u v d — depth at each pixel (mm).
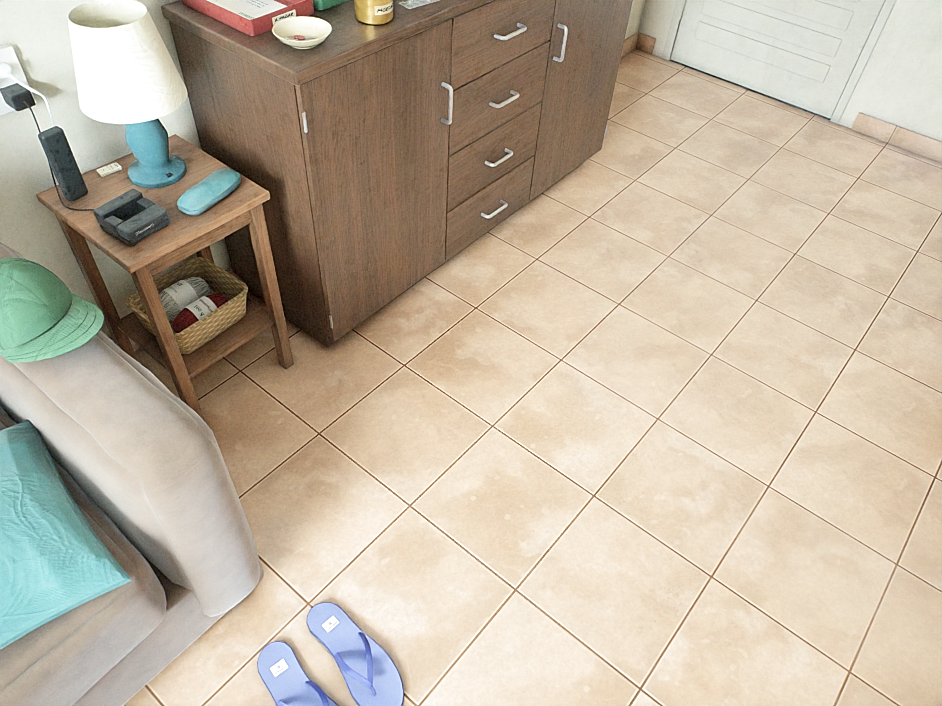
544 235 2447
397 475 1760
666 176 2736
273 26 1441
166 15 1555
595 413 1925
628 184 2685
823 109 3095
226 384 1929
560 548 1648
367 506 1697
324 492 1717
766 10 3024
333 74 1460
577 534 1675
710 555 1655
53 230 1638
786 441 1893
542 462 1808
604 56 2338
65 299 1196
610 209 2570
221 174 1532
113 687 1258
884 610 1585
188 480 1093
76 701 1193
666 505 1741
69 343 1151
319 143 1528
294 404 1895
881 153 2934
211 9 1501
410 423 1871
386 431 1850
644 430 1894
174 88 1431
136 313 1741
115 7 1401
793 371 2069
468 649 1481
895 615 1579
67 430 1122
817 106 3104
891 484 1816
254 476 1738
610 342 2112
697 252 2425
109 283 1828
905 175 2828
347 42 1474
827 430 1926
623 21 2319
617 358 2069
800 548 1679
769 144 2938
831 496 1783
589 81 2345
